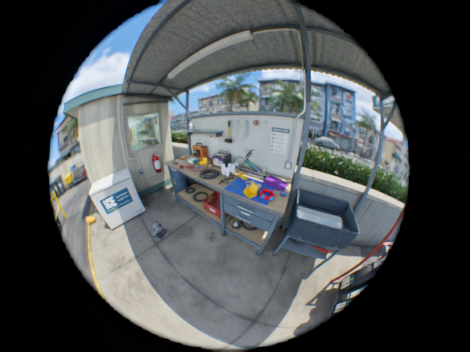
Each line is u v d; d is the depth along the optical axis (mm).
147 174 2069
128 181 1287
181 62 758
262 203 804
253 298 550
